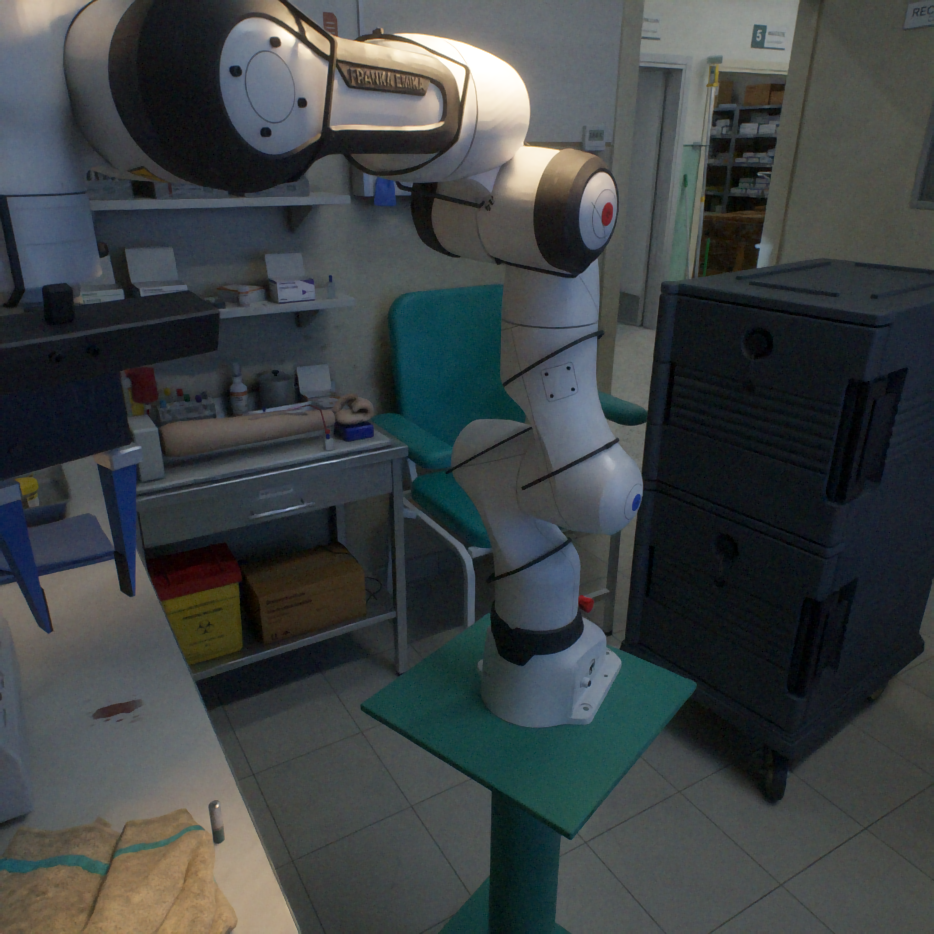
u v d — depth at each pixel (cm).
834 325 150.0
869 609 188.7
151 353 40.9
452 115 54.9
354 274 236.0
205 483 181.2
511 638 98.7
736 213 879.0
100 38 39.4
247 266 218.8
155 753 81.7
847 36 291.6
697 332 174.5
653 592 204.7
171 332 41.2
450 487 239.5
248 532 246.6
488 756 96.8
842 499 160.0
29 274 40.4
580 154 69.6
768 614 177.8
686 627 198.1
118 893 61.3
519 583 95.8
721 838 181.5
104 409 47.7
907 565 195.0
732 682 190.7
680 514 190.8
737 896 167.8
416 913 163.4
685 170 646.1
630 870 173.3
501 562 96.9
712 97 620.8
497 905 119.5
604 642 110.8
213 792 76.8
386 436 211.3
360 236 233.0
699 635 195.4
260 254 219.6
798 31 313.2
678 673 203.5
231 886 67.2
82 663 95.8
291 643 210.4
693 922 162.1
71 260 41.9
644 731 101.1
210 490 180.5
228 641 203.9
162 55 36.5
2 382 35.6
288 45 39.7
